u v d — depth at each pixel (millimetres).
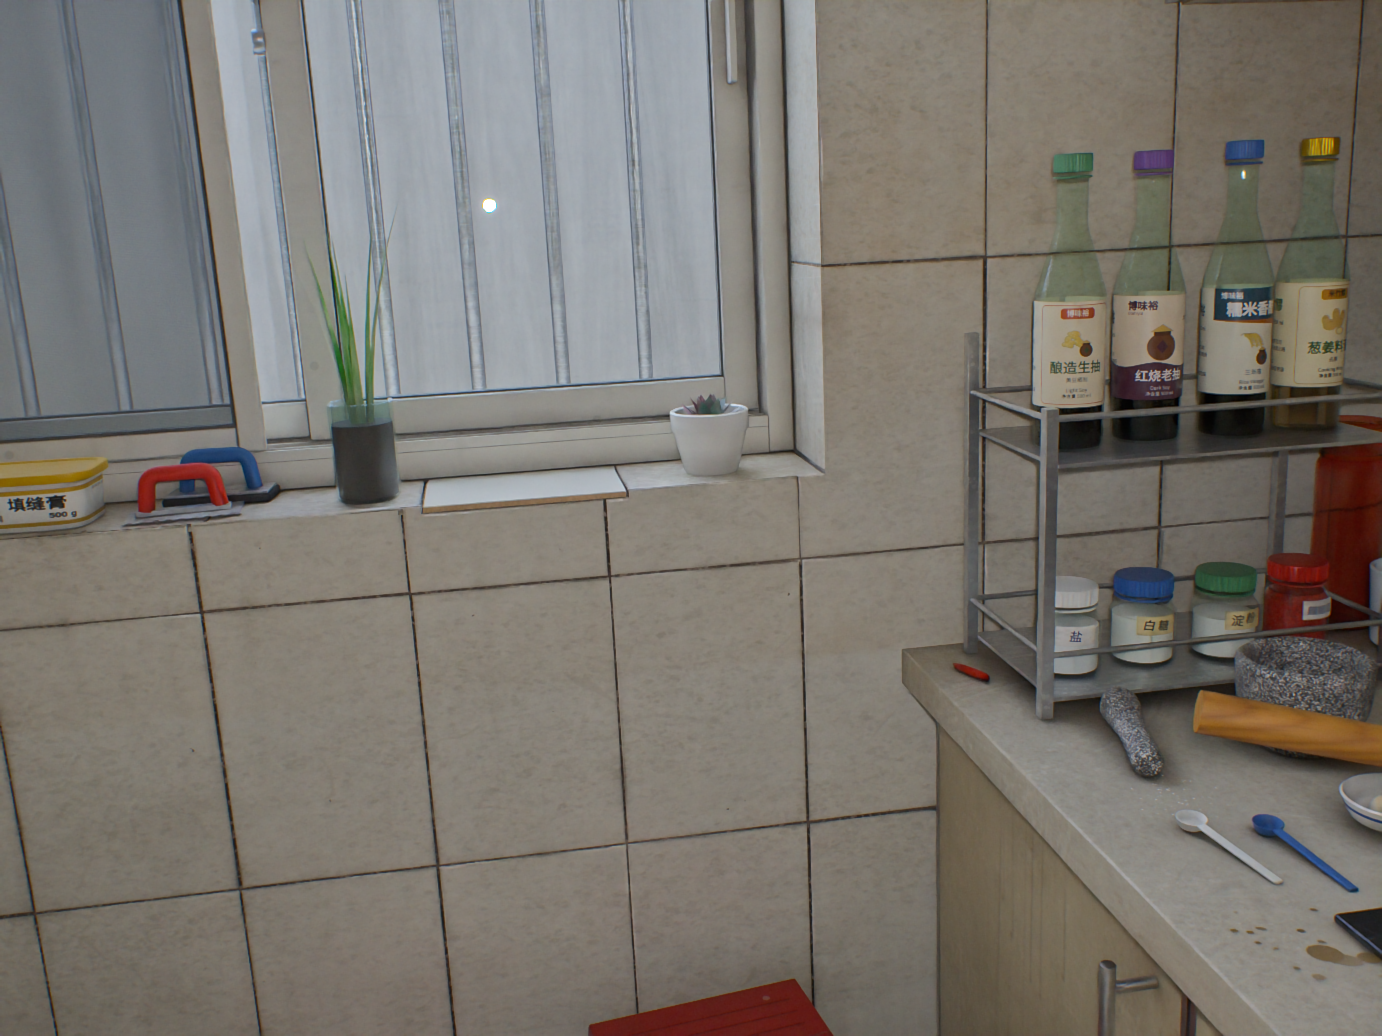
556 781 1370
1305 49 1321
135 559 1250
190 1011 1363
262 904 1349
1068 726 1175
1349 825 971
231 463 1380
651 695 1366
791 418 1467
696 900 1428
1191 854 940
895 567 1377
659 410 1475
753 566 1352
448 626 1314
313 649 1297
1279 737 762
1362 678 1052
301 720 1311
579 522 1311
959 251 1311
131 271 1323
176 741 1296
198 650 1279
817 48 1245
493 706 1341
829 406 1326
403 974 1392
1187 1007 919
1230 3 1298
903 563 1377
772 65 1376
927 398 1340
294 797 1328
